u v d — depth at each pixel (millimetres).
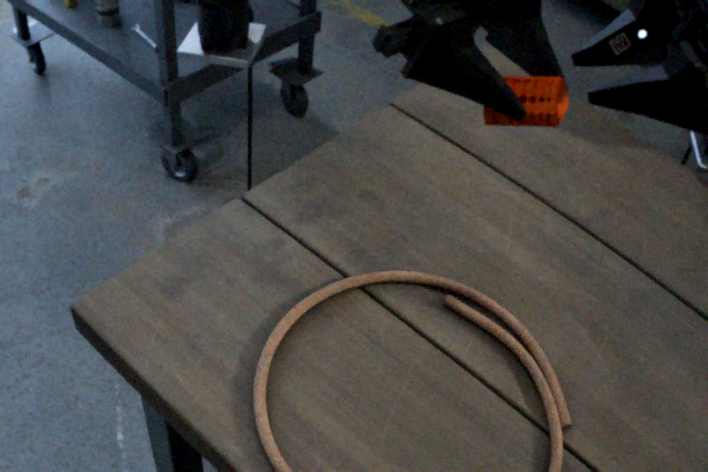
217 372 619
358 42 2346
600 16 2565
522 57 529
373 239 711
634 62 495
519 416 593
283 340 639
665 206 752
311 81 2204
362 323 651
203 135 1832
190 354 629
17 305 1677
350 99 2152
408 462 569
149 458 1451
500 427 587
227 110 2111
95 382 1556
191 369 620
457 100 851
